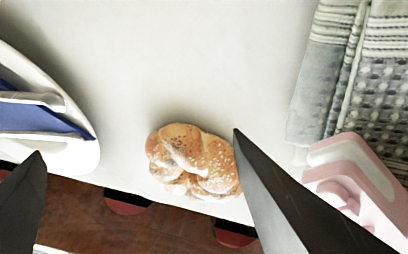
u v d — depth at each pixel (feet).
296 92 0.738
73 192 1.879
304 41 0.719
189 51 0.842
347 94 0.685
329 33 0.628
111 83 1.030
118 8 0.826
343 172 0.674
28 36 1.012
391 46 0.585
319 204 0.364
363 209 0.713
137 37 0.868
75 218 1.839
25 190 0.438
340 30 0.624
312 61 0.672
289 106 0.854
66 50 0.998
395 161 0.764
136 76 0.971
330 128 0.774
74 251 1.780
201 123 1.018
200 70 0.873
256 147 0.458
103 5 0.836
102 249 1.789
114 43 0.911
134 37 0.871
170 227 1.799
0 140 1.436
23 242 0.434
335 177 0.682
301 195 0.376
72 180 1.899
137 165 1.321
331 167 0.696
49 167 1.440
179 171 1.095
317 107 0.757
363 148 0.726
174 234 1.778
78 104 1.169
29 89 1.156
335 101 0.720
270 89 0.837
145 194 1.467
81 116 1.078
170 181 1.126
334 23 0.615
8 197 0.404
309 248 0.318
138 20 0.829
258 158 0.437
